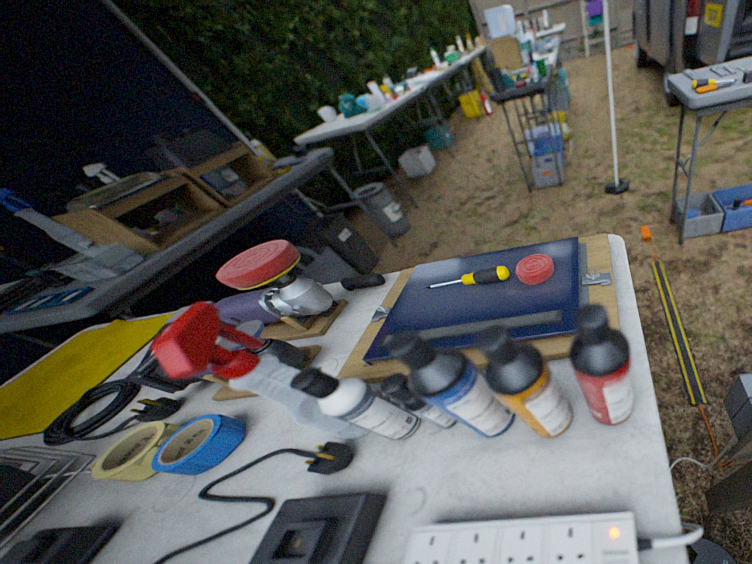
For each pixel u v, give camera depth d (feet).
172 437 1.467
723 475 3.211
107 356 2.305
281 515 1.095
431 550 0.954
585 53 24.431
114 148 4.863
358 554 1.036
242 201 4.645
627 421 1.227
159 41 5.988
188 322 0.906
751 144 8.333
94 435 1.758
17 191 4.010
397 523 1.130
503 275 1.688
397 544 1.083
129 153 5.012
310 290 1.837
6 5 4.089
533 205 8.239
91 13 4.795
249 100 7.603
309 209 7.996
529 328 1.474
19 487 1.442
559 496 1.090
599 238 2.004
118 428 1.711
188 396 1.834
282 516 1.092
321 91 9.532
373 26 11.965
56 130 4.357
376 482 1.252
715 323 4.545
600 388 0.902
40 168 4.195
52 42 4.409
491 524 0.971
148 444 1.467
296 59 8.986
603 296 1.626
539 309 1.552
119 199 3.506
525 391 0.855
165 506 1.360
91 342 2.414
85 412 1.916
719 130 9.406
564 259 1.803
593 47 24.489
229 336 1.028
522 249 1.964
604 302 1.594
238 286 1.571
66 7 4.566
